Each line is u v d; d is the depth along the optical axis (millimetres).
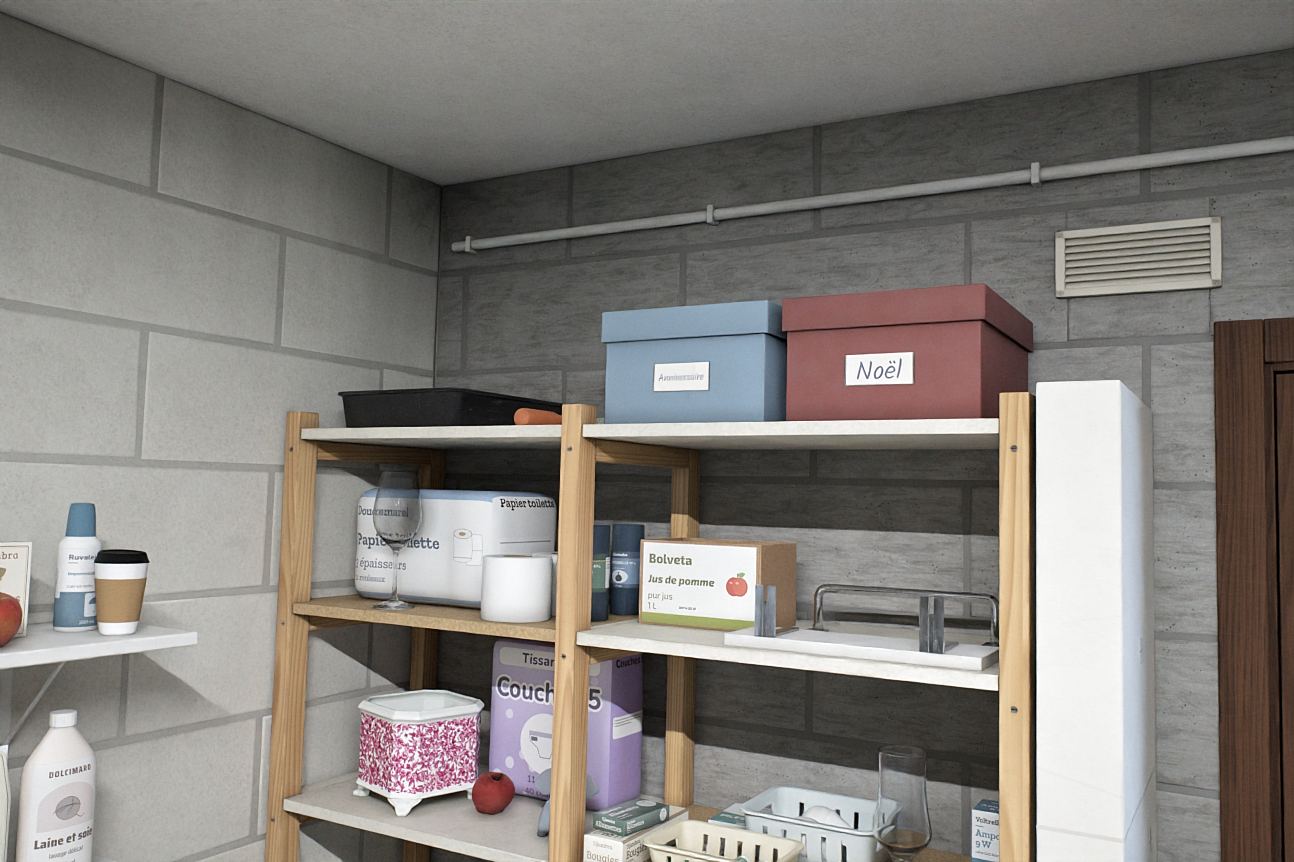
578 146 1958
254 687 1801
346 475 1992
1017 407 1238
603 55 1550
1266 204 1468
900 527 1692
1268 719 1411
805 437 1427
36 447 1487
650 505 1925
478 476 2130
